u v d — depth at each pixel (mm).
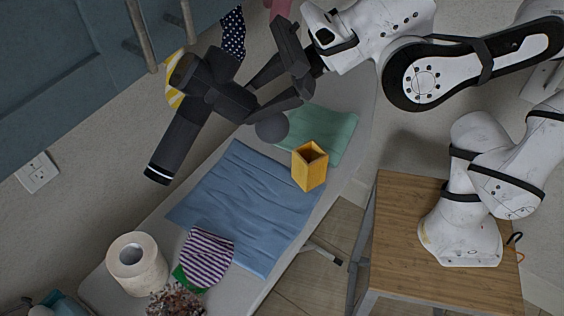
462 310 1040
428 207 1185
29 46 375
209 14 550
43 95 401
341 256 1913
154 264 844
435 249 1080
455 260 1076
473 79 573
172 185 1282
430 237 1082
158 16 477
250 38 1264
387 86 588
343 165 1117
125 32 448
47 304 822
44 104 407
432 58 555
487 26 1111
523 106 1205
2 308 929
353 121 1189
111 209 1089
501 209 790
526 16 574
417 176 1251
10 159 404
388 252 1101
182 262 940
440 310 1627
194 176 1097
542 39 559
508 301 1020
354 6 638
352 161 1125
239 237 987
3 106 381
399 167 1715
